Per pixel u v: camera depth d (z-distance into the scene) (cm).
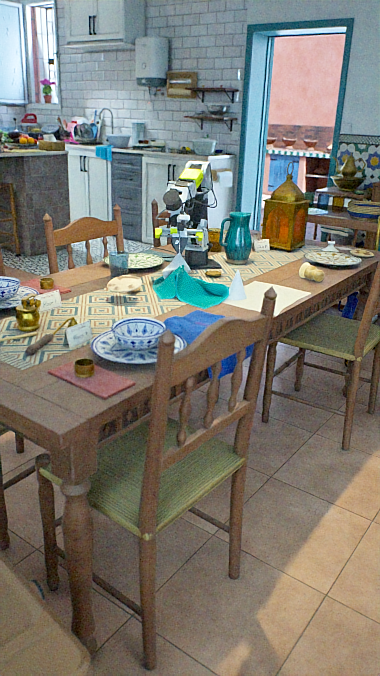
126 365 129.9
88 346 139.6
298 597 159.1
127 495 130.7
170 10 545.4
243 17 503.2
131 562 169.3
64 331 148.0
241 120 532.4
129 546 175.5
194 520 188.0
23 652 90.6
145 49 546.8
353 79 461.9
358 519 191.5
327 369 267.6
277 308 172.8
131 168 567.0
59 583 160.6
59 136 659.1
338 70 917.8
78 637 132.9
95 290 183.6
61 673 87.4
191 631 147.2
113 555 171.7
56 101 732.7
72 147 609.3
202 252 212.8
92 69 625.6
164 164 541.1
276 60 975.6
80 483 117.0
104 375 122.9
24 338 142.4
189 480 136.9
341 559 173.6
